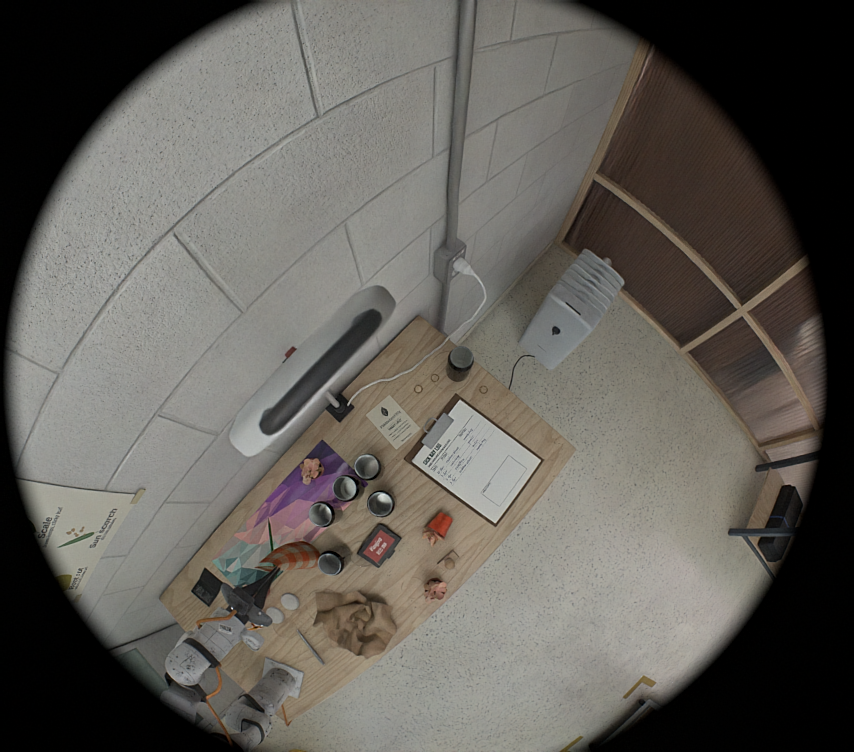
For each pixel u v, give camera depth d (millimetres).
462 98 452
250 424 223
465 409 1013
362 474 967
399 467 977
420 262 861
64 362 253
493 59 437
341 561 808
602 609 1555
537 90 613
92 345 282
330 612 814
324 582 887
